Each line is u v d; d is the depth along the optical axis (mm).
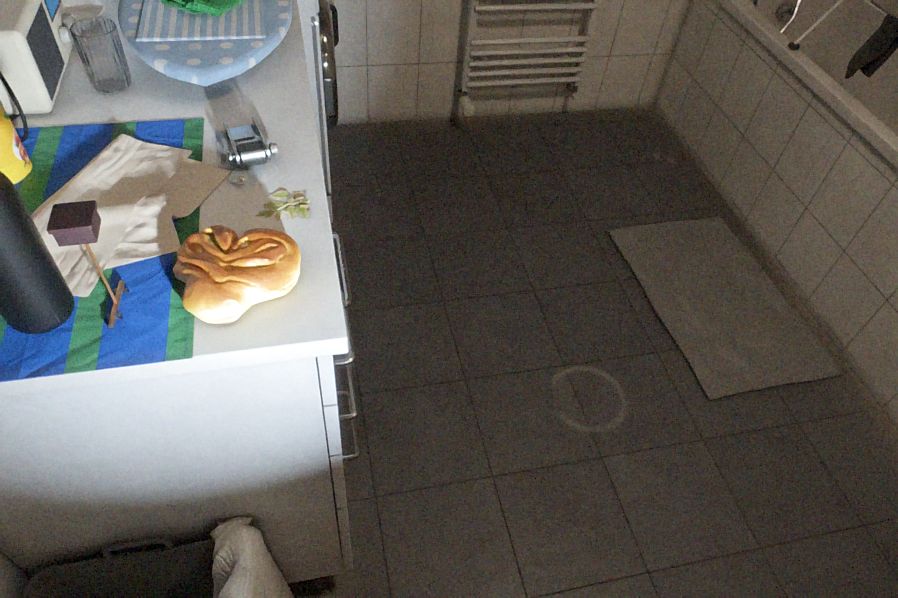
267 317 772
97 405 767
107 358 714
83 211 662
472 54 2397
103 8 1193
